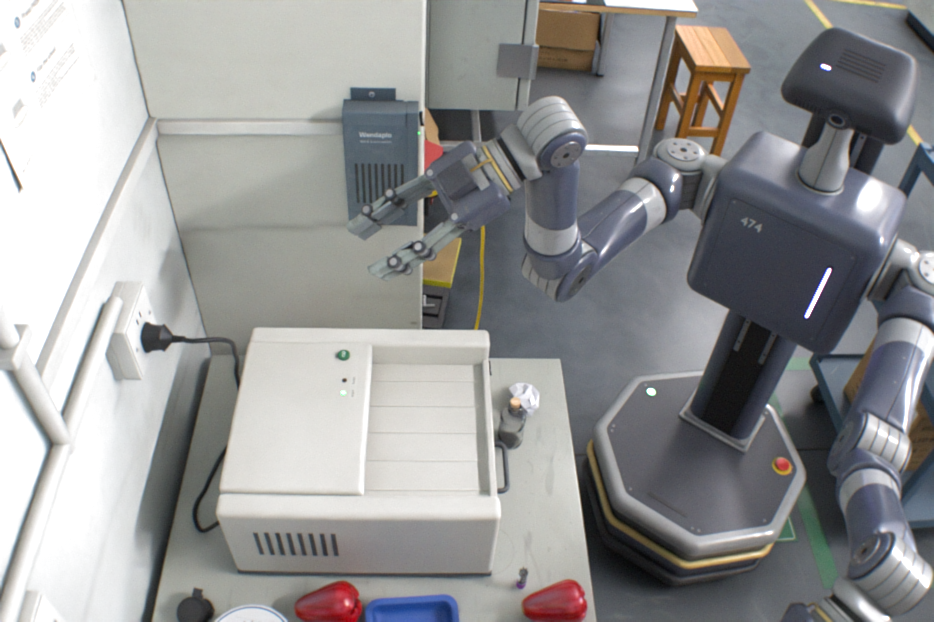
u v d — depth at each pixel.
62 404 0.785
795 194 1.173
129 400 0.982
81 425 0.833
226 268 1.233
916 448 1.828
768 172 1.209
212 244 1.196
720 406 1.773
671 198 1.261
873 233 1.119
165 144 1.064
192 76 0.991
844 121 1.034
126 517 0.963
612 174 2.990
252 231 1.181
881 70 1.006
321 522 0.935
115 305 0.885
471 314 2.435
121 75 0.929
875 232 1.119
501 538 1.103
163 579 1.029
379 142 1.037
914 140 3.321
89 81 0.823
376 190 1.094
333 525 0.941
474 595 1.040
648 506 1.689
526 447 1.215
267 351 1.098
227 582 1.033
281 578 1.043
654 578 1.841
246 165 1.095
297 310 1.304
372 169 1.068
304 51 0.974
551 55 3.511
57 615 0.682
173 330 1.166
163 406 1.119
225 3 0.923
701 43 2.851
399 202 0.941
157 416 1.092
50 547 0.747
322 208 1.154
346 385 1.063
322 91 1.016
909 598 0.689
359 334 1.134
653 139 3.179
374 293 1.281
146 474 1.042
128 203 0.971
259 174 1.107
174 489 1.166
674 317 2.466
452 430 1.077
